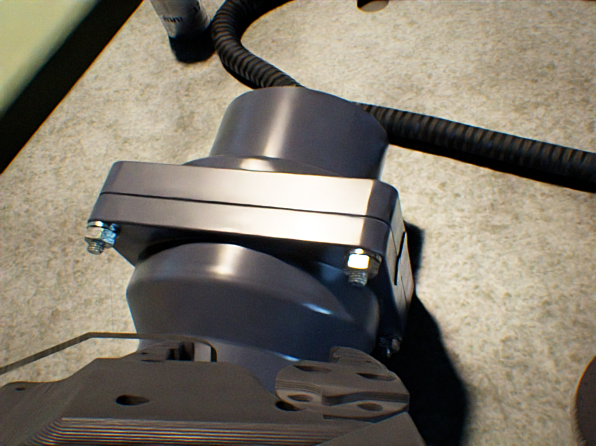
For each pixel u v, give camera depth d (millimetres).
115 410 89
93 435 85
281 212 232
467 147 344
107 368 104
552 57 376
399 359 306
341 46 411
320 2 434
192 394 96
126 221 243
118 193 250
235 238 234
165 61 435
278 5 441
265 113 277
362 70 398
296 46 419
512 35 390
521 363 295
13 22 498
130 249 268
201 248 237
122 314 346
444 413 291
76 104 431
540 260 317
